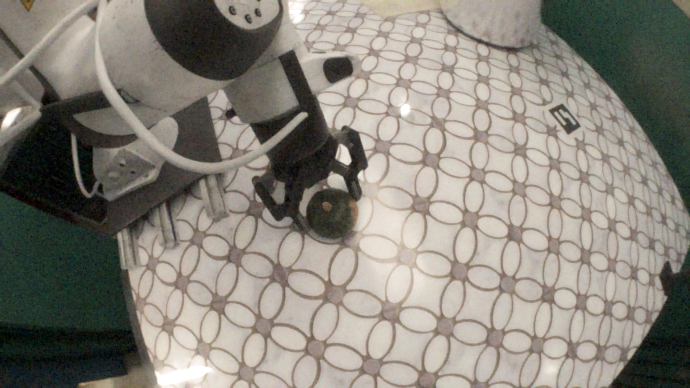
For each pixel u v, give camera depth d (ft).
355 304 1.112
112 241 2.670
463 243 1.165
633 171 1.203
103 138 0.433
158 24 0.242
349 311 1.103
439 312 1.069
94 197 3.679
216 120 1.543
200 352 1.060
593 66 1.888
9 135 0.211
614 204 1.142
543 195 1.210
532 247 1.123
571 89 1.478
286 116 0.736
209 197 1.251
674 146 1.237
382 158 1.347
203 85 0.375
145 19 0.230
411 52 1.635
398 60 1.608
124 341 2.435
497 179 1.262
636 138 1.296
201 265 1.217
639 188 1.154
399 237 1.200
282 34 0.575
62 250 1.735
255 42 0.386
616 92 1.752
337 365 1.021
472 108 1.431
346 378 0.998
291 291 1.149
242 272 1.193
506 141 1.338
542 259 1.096
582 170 1.240
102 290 2.150
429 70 1.560
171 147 1.340
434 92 1.487
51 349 1.450
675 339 1.184
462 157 1.319
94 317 1.845
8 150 1.632
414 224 1.216
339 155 1.371
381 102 1.479
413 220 1.223
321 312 1.109
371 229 1.223
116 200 1.272
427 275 1.130
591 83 1.506
